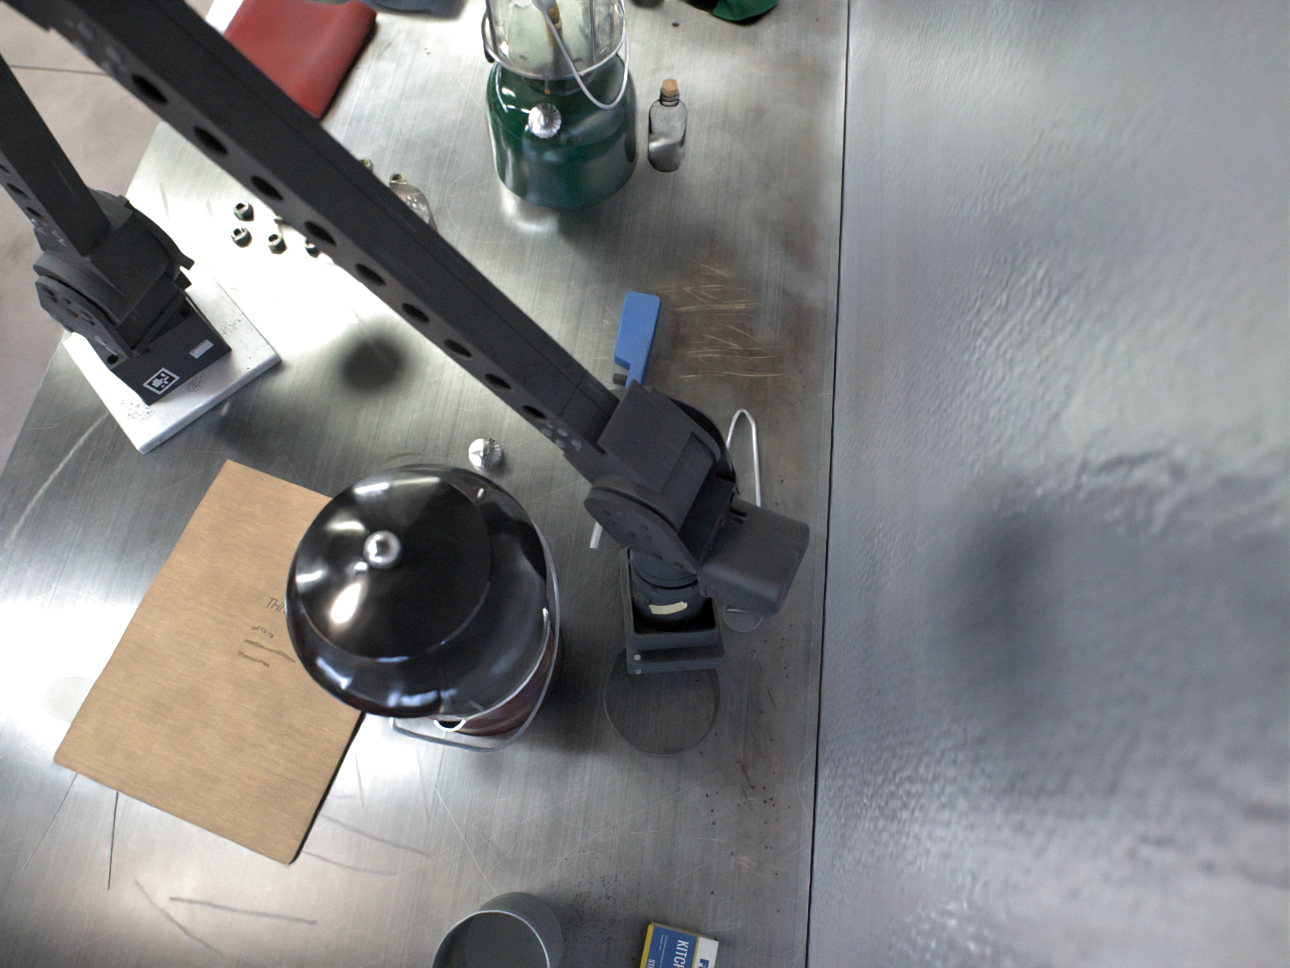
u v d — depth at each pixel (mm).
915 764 429
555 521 726
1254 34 222
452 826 633
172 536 713
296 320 795
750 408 770
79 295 591
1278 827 182
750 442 758
